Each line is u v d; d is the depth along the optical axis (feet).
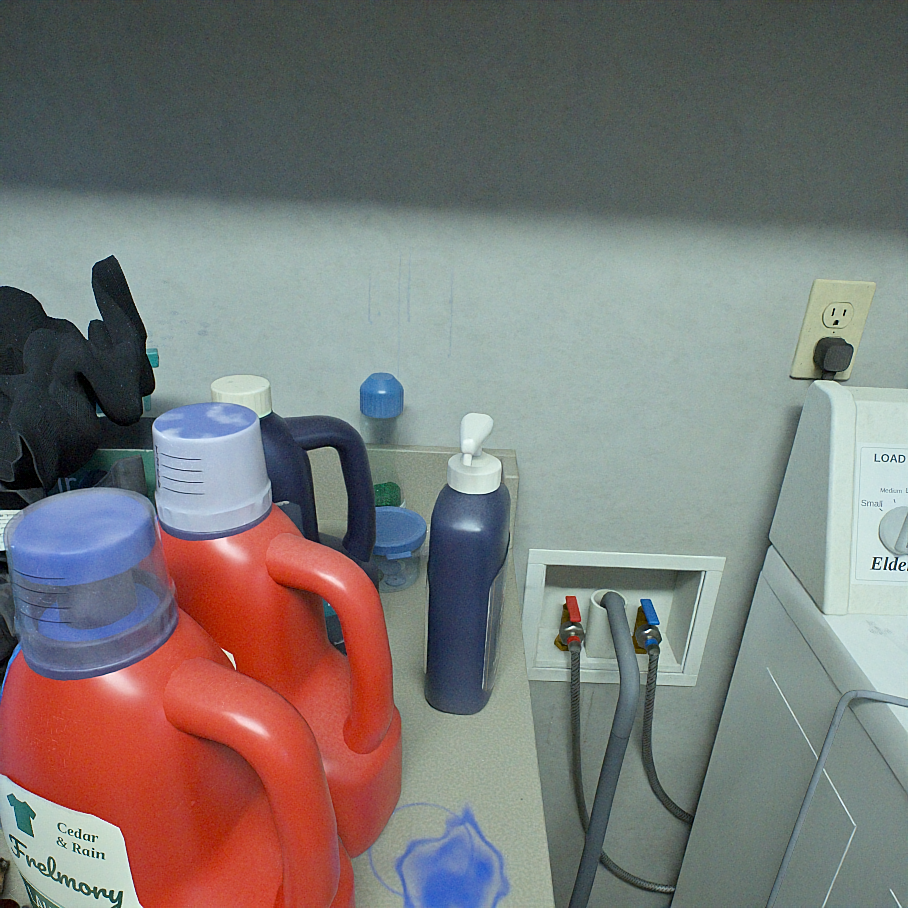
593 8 2.267
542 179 2.482
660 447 2.911
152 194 2.508
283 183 2.491
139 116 2.403
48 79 2.357
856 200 2.507
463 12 2.273
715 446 2.908
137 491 1.827
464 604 1.850
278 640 1.465
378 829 1.628
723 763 3.284
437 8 2.269
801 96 2.370
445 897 1.549
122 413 1.780
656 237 2.563
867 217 2.531
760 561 3.141
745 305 2.665
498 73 2.345
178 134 2.426
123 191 2.504
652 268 2.609
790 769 2.656
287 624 1.477
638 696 2.919
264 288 2.645
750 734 3.006
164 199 2.514
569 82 2.355
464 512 1.792
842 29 2.289
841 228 2.547
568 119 2.402
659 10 2.269
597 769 3.680
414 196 2.507
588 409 2.842
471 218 2.537
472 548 1.778
